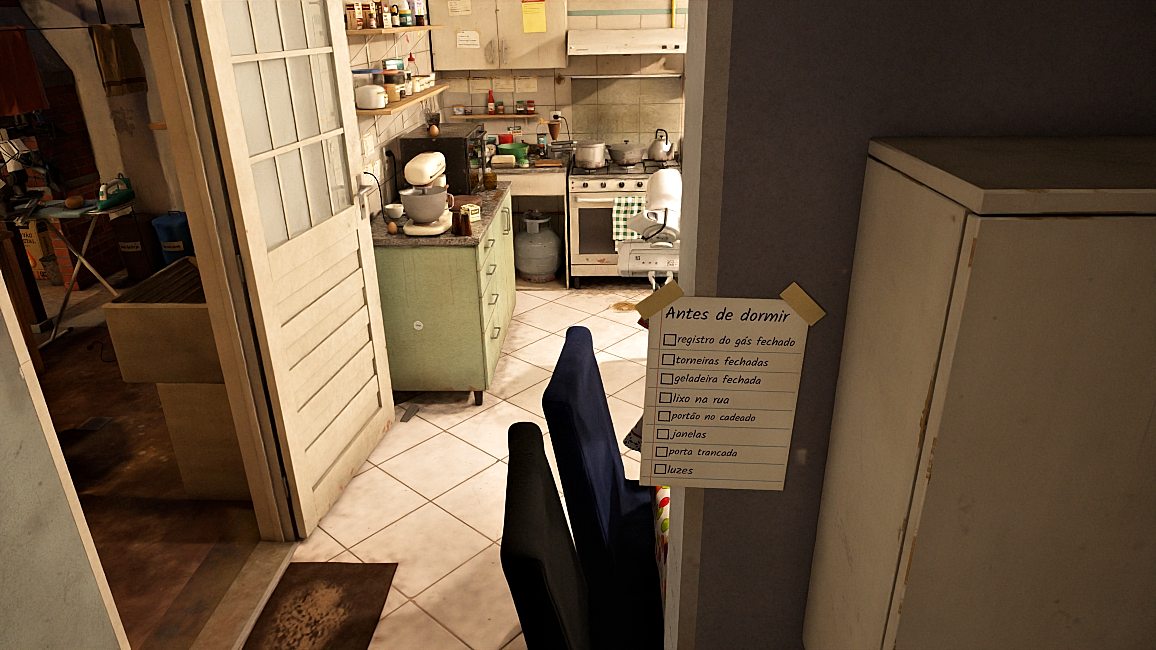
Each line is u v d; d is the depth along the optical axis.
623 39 4.636
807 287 0.666
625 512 2.123
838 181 0.627
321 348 2.766
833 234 0.646
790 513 0.763
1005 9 0.569
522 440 1.530
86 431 3.492
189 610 2.413
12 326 1.422
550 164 4.860
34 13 5.106
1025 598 0.543
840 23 0.579
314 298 2.718
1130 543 0.519
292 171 2.530
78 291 5.342
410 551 2.666
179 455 2.889
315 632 2.308
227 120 2.139
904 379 0.540
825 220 0.641
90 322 4.777
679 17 4.945
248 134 2.375
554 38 4.750
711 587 0.806
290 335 2.546
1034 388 0.475
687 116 0.726
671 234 1.703
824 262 0.656
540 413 3.572
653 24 4.970
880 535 0.587
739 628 0.828
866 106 0.602
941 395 0.482
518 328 4.544
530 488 1.378
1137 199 0.425
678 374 0.704
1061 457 0.494
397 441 3.361
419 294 3.402
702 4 0.609
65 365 4.178
